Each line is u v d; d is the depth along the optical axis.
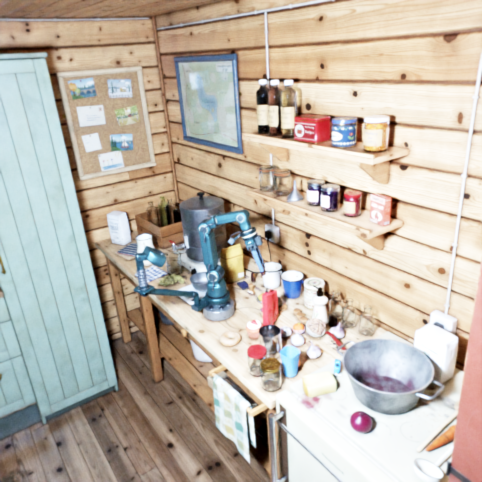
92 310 2.585
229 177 2.651
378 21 1.560
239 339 1.901
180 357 2.779
